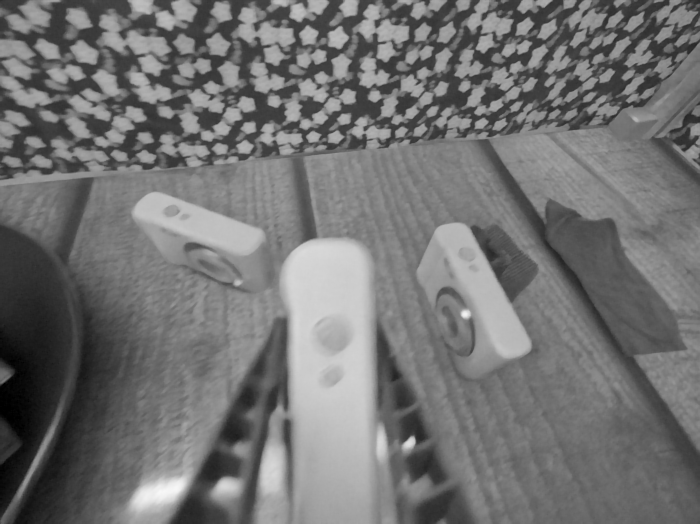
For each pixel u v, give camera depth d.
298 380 0.094
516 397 0.225
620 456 0.208
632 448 0.211
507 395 0.226
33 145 0.297
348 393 0.094
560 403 0.224
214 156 0.334
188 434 0.206
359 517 0.090
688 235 0.312
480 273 0.211
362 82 0.301
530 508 0.192
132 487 0.190
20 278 0.230
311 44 0.268
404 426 0.087
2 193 0.310
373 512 0.091
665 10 0.302
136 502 0.187
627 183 0.350
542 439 0.212
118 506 0.185
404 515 0.067
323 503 0.090
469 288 0.205
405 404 0.096
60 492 0.188
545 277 0.280
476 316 0.197
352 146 0.361
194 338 0.240
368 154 0.360
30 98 0.264
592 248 0.283
